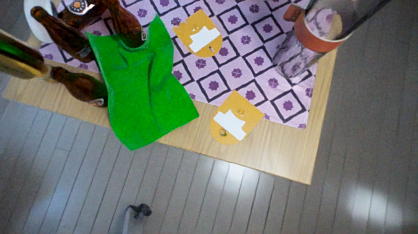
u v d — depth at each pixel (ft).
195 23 1.990
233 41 1.973
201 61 1.940
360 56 4.606
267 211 4.085
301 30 1.327
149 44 1.918
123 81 1.901
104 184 4.162
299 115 1.860
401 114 4.399
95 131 4.332
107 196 4.126
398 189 4.155
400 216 4.073
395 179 4.186
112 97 1.808
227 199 4.120
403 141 4.308
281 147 1.817
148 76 1.909
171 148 4.278
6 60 1.345
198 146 1.818
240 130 1.835
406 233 4.024
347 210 4.091
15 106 4.413
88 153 4.259
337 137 4.319
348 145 4.294
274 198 4.125
